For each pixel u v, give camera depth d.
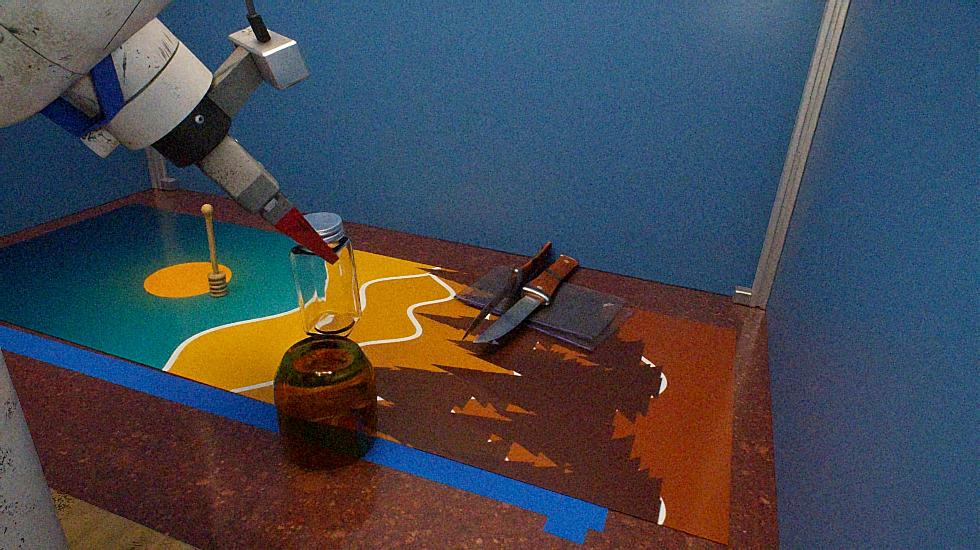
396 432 0.527
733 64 0.693
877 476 0.280
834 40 0.634
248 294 0.734
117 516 0.419
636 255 0.821
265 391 0.569
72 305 0.691
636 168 0.776
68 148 0.910
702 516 0.460
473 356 0.639
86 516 0.418
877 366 0.311
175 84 0.388
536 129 0.802
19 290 0.715
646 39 0.715
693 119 0.730
